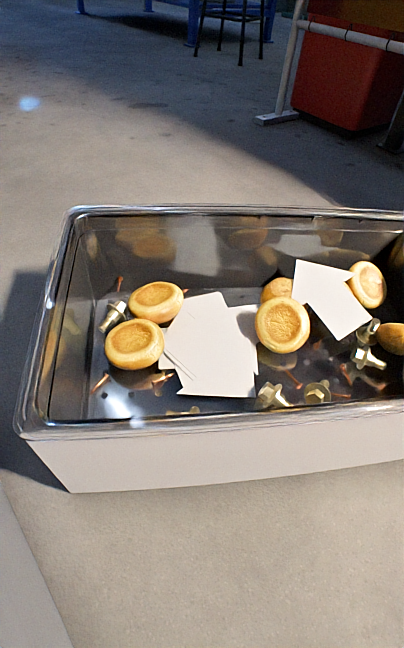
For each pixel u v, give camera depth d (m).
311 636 0.321
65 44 1.950
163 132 1.086
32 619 0.245
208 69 1.701
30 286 0.606
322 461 0.397
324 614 0.333
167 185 0.858
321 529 0.387
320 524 0.391
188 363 0.468
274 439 0.323
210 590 0.342
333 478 0.427
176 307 0.484
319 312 0.510
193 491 0.409
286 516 0.395
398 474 0.433
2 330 0.540
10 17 2.453
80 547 0.359
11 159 0.920
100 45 1.973
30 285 0.608
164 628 0.318
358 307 0.515
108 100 1.279
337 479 0.427
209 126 1.146
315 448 0.358
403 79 1.142
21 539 0.335
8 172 0.871
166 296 0.490
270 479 0.423
